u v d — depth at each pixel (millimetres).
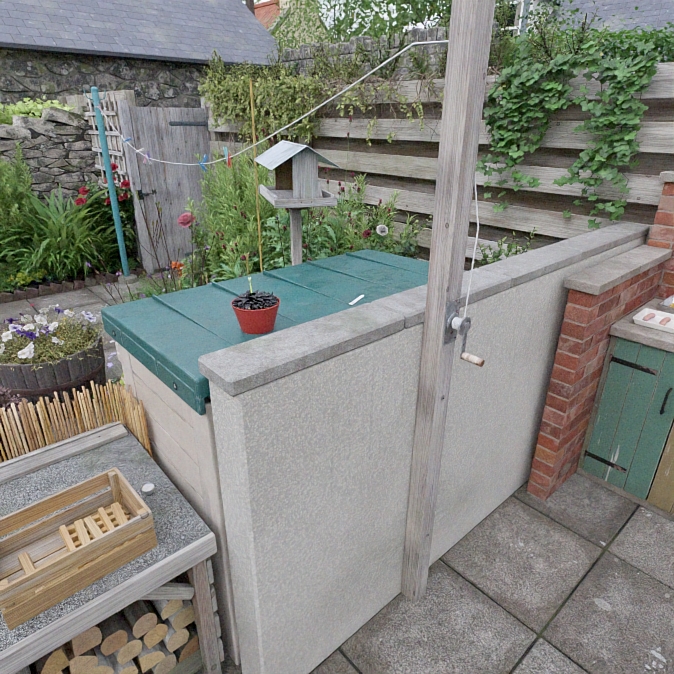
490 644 1810
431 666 1736
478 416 1993
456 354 1718
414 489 1764
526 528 2326
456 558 2164
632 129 2539
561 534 2294
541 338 2176
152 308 1713
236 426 1167
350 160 4259
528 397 2290
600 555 2196
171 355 1353
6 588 1088
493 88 2975
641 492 2416
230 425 1193
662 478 2323
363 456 1528
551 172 3009
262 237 3945
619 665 1745
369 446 1534
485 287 1703
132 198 5665
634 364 2276
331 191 4548
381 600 1924
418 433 1668
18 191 5458
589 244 2282
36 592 1197
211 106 5698
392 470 1672
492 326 1832
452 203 1322
